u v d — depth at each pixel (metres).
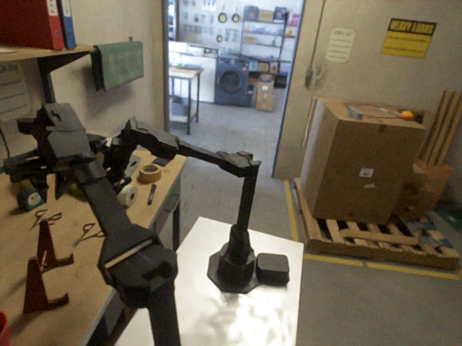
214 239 1.146
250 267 0.957
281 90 8.285
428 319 1.838
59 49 1.097
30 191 1.007
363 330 1.722
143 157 1.497
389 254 2.246
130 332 0.778
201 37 8.378
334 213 2.448
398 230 2.442
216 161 0.737
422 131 2.082
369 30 2.587
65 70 1.569
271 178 3.348
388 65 2.707
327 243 2.240
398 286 2.062
